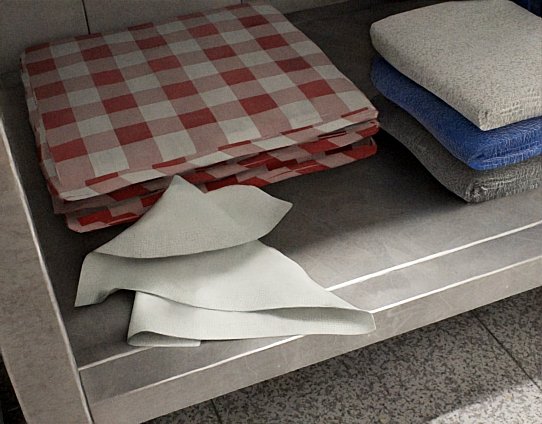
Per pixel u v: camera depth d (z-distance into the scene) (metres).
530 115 0.645
